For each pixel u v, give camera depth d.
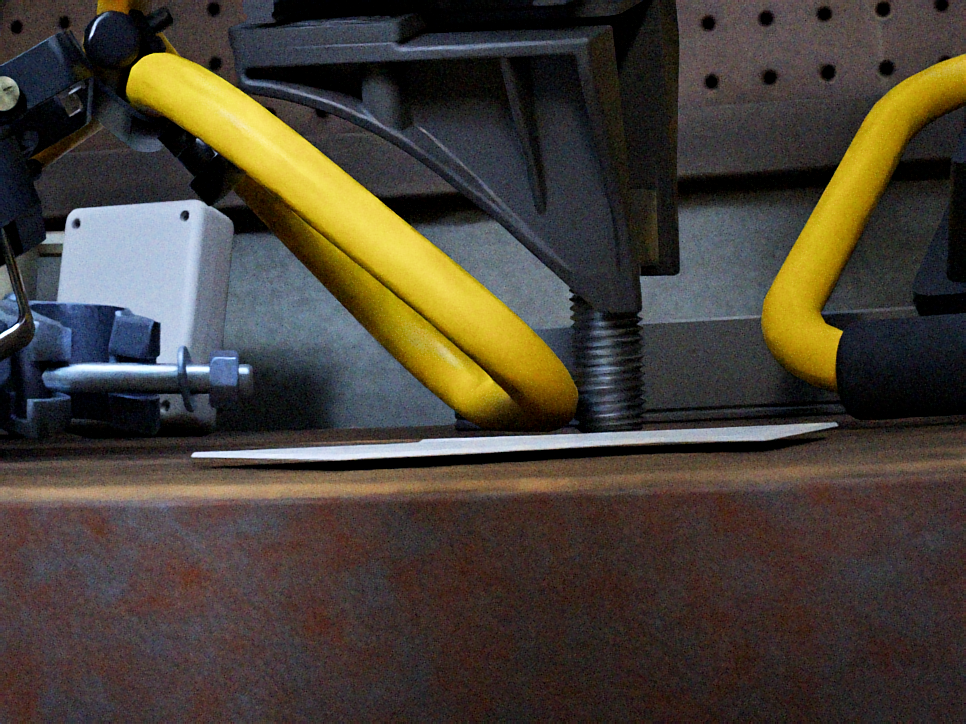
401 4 0.688
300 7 0.676
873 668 0.352
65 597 0.392
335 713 0.376
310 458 0.458
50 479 0.449
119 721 0.387
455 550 0.373
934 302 0.683
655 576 0.363
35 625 0.393
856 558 0.354
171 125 0.689
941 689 0.348
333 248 0.780
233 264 1.152
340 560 0.378
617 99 0.650
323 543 0.380
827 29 1.062
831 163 1.045
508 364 0.627
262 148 0.620
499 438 0.545
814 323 0.649
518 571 0.370
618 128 0.650
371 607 0.376
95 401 0.950
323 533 0.380
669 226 0.696
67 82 0.650
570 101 0.654
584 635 0.366
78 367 0.894
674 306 1.086
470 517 0.373
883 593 0.353
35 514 0.395
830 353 0.634
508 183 0.666
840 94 1.057
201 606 0.385
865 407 0.623
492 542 0.371
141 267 1.011
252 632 0.382
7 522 0.396
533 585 0.369
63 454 0.707
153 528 0.388
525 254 1.110
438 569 0.374
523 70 0.651
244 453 0.486
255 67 0.665
